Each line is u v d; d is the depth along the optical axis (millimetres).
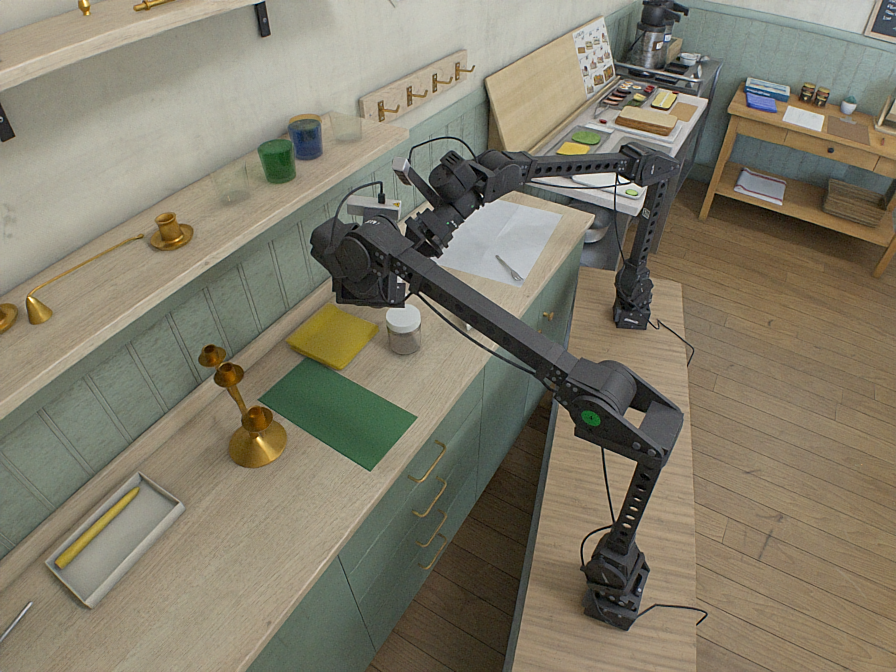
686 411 1344
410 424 1136
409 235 970
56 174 735
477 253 1583
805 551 1765
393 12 1242
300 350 1282
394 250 747
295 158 1012
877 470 1989
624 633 962
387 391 1203
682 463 1233
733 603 1649
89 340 655
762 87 2977
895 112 2596
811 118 2765
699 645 1559
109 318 682
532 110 1973
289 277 1288
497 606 1668
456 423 1327
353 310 1402
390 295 935
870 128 2715
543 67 2022
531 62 1949
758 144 3350
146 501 993
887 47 2618
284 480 1038
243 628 833
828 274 2934
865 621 1571
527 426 2185
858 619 1578
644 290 1469
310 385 1215
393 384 1218
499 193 995
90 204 800
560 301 1827
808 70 2929
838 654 1505
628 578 963
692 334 2571
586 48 2324
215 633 825
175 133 885
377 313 1393
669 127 2065
